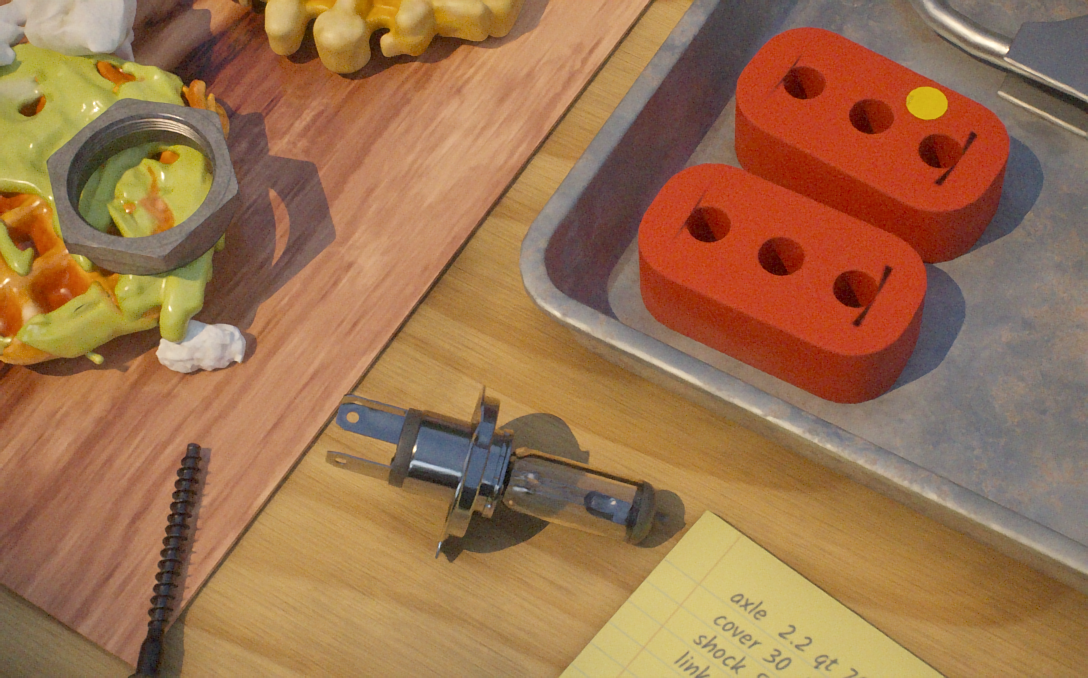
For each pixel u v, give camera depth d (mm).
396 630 552
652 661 539
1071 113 622
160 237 573
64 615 557
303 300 607
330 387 590
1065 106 624
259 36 662
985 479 561
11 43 635
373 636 551
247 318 605
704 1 616
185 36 663
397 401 590
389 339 599
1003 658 538
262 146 638
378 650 549
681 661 538
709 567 552
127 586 561
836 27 648
